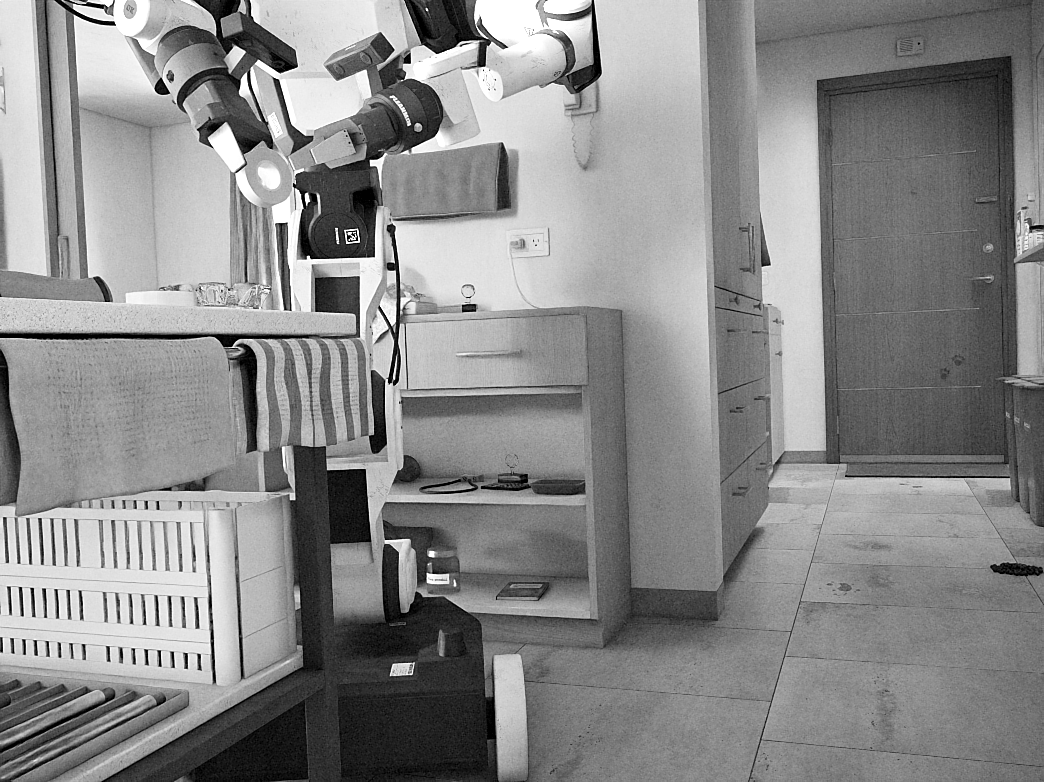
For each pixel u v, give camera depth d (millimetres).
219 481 4234
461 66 1384
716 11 2736
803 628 2393
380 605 1758
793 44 5519
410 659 1648
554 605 2322
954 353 5318
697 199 2454
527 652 2286
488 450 2668
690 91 2446
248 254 6632
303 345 1052
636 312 2521
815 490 4589
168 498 1354
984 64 5184
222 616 1156
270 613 1233
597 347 2300
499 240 2637
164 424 835
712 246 2557
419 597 2077
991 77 5190
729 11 2995
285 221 6659
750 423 3254
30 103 3157
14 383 689
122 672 1209
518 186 2612
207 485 4257
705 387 2471
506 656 1616
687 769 1622
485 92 1472
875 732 1745
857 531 3573
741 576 2951
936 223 5316
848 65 5426
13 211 3203
